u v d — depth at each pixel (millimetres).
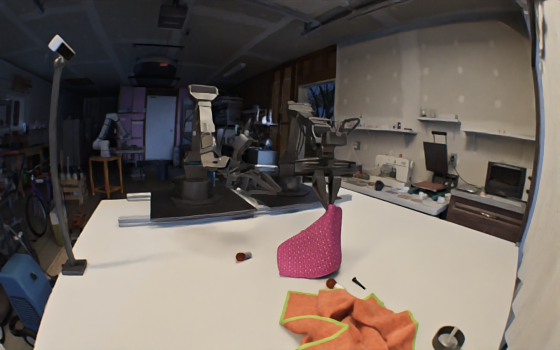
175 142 6904
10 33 935
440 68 1746
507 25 943
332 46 3084
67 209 2369
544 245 190
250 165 645
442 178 1772
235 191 1109
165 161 6836
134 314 287
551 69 196
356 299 326
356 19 2165
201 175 863
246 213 833
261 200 928
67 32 1762
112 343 208
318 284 445
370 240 664
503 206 963
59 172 4509
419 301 355
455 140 1718
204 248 568
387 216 891
